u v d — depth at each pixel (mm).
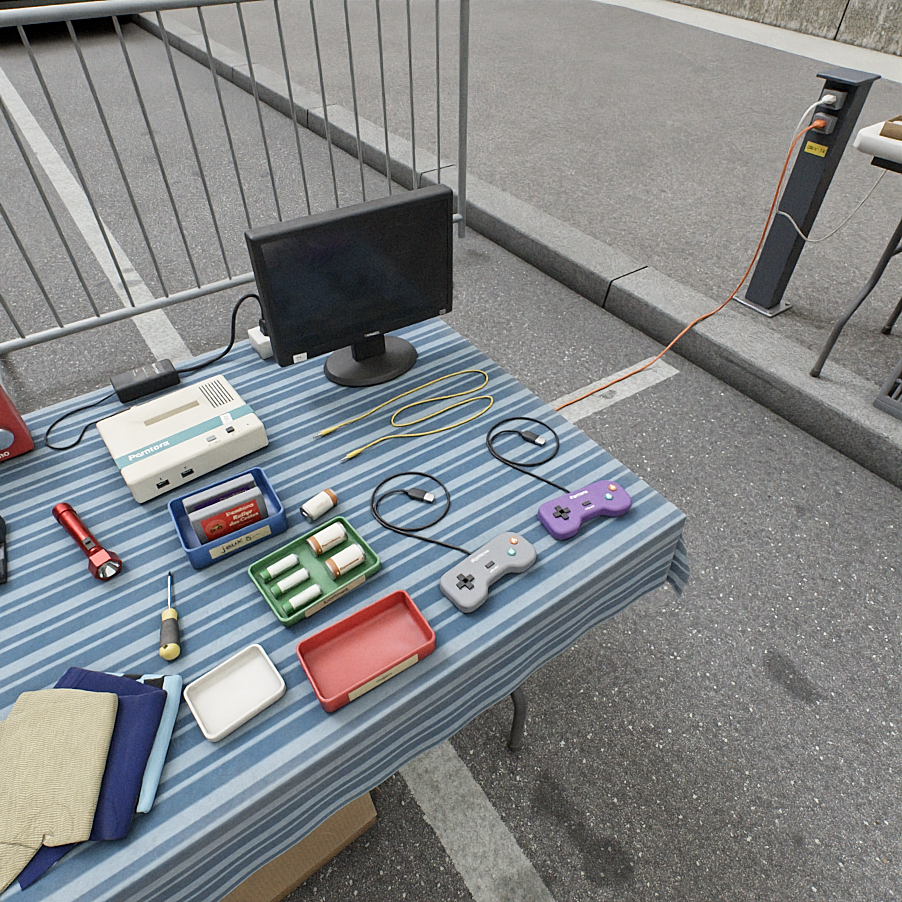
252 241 844
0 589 766
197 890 621
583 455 934
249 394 1041
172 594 760
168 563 793
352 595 758
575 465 918
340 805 721
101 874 551
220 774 611
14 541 819
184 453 869
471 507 860
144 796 584
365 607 711
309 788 644
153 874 557
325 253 912
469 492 880
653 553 853
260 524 793
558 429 976
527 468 914
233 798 596
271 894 1037
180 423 915
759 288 2356
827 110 1928
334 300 969
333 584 765
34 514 853
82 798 566
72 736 604
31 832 558
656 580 923
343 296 973
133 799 577
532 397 1033
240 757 623
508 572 777
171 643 691
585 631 885
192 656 701
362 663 690
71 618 736
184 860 576
